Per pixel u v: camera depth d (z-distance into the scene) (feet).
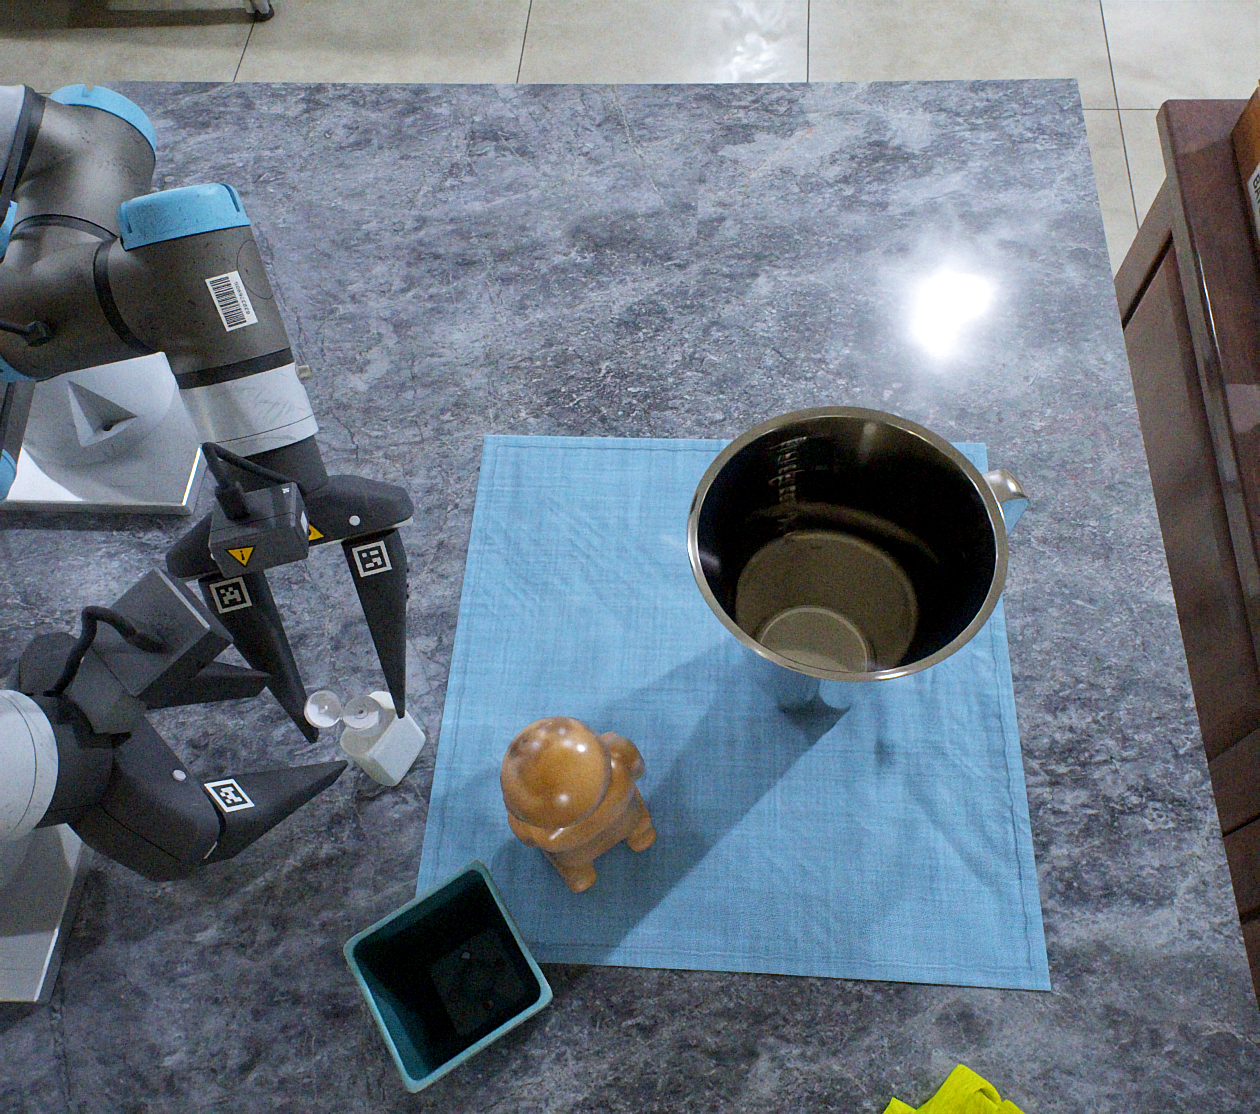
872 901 2.262
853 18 7.633
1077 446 2.752
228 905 2.329
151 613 1.536
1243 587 3.202
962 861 2.291
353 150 3.375
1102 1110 2.075
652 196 3.228
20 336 1.907
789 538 2.368
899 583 2.330
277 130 3.431
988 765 2.381
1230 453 3.094
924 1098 2.097
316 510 2.011
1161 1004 2.154
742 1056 2.145
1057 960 2.198
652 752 2.430
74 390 2.661
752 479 2.158
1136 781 2.356
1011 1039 2.137
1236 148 3.579
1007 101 3.331
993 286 3.004
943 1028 2.151
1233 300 3.311
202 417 1.926
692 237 3.146
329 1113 2.137
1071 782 2.361
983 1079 2.063
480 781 2.419
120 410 2.753
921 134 3.287
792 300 3.020
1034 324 2.937
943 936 2.225
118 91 3.546
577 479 2.777
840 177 3.224
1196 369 3.620
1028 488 2.703
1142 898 2.245
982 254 3.059
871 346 2.932
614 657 2.541
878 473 2.182
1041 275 3.013
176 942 2.300
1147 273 4.068
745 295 3.037
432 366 2.975
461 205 3.248
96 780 1.541
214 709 2.537
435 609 2.628
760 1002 2.187
